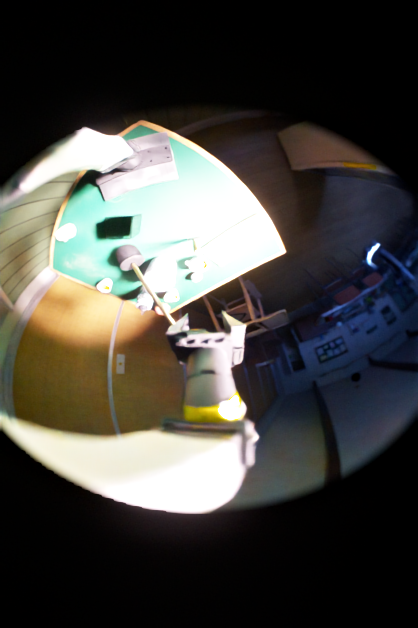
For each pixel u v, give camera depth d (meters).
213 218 0.271
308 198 0.414
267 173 0.285
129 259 0.278
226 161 0.224
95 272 0.363
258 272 1.370
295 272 1.391
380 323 1.290
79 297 0.576
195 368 0.128
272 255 0.416
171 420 0.066
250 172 0.306
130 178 0.094
